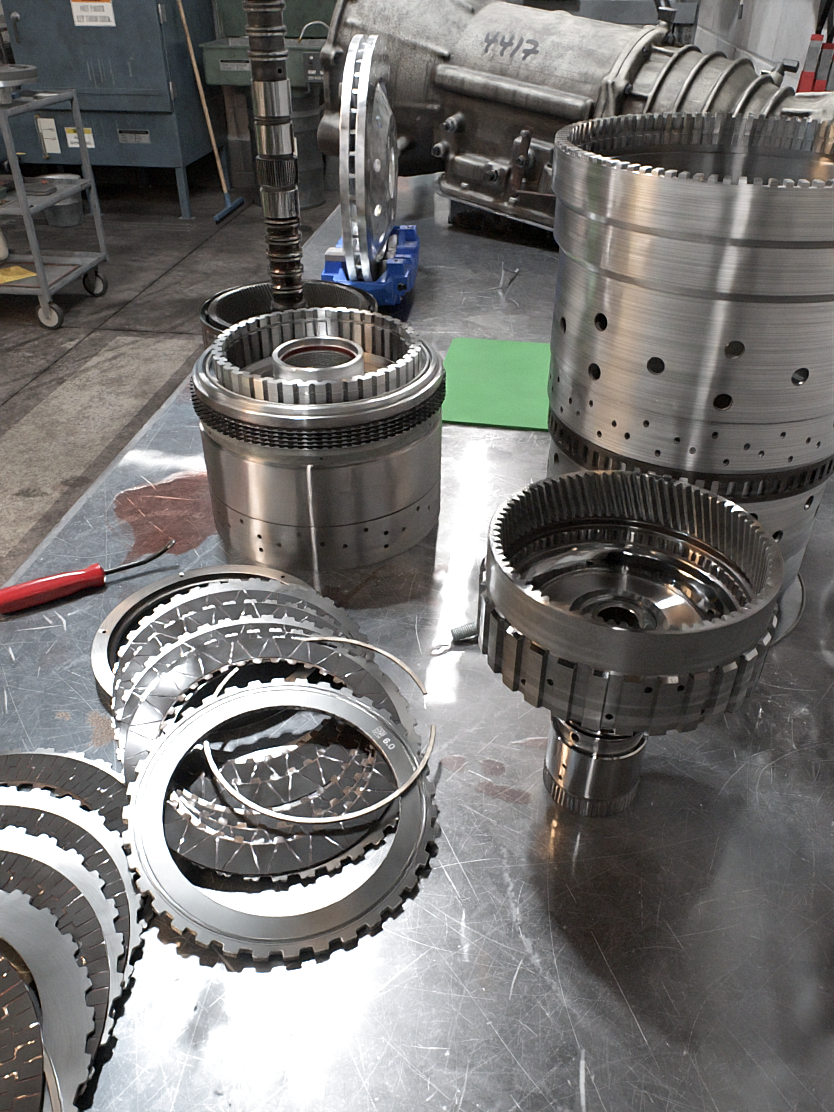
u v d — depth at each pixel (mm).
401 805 573
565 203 612
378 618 758
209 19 5483
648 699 451
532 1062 455
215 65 5160
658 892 537
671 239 550
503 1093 442
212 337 1075
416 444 791
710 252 543
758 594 452
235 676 697
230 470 784
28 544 2451
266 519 792
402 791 577
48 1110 424
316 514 779
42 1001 466
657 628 428
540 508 551
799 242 525
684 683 447
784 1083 447
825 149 702
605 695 451
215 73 5185
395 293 1346
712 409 604
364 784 595
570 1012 476
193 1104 438
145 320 3944
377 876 536
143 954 503
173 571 815
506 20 1653
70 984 473
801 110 1433
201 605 716
